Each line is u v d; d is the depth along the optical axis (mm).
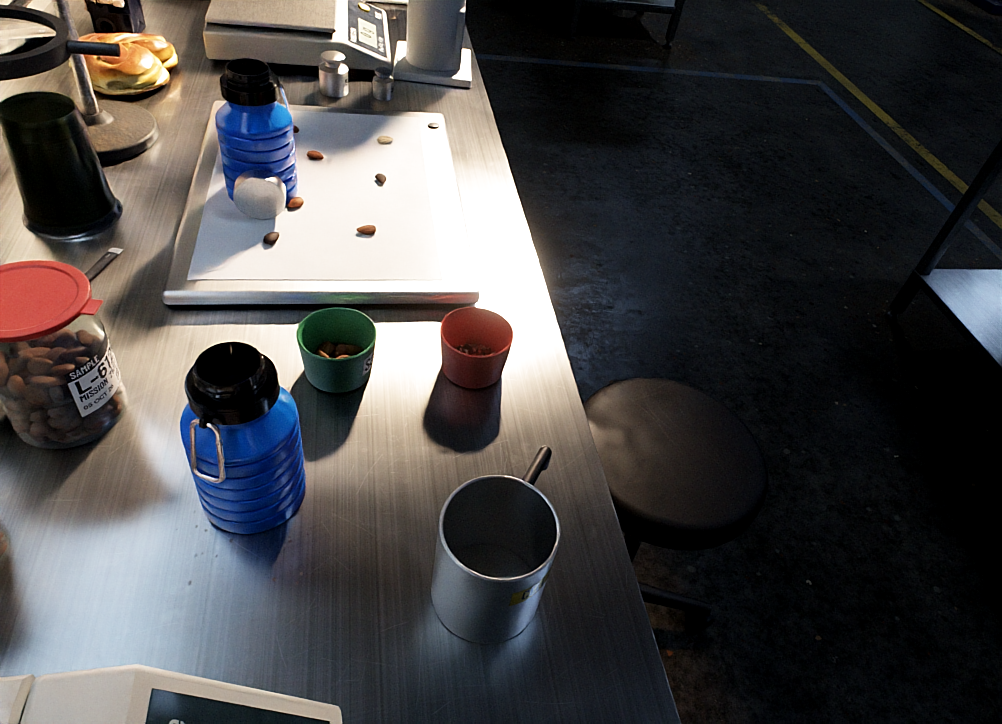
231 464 485
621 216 2675
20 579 498
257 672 477
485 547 566
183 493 565
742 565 1657
